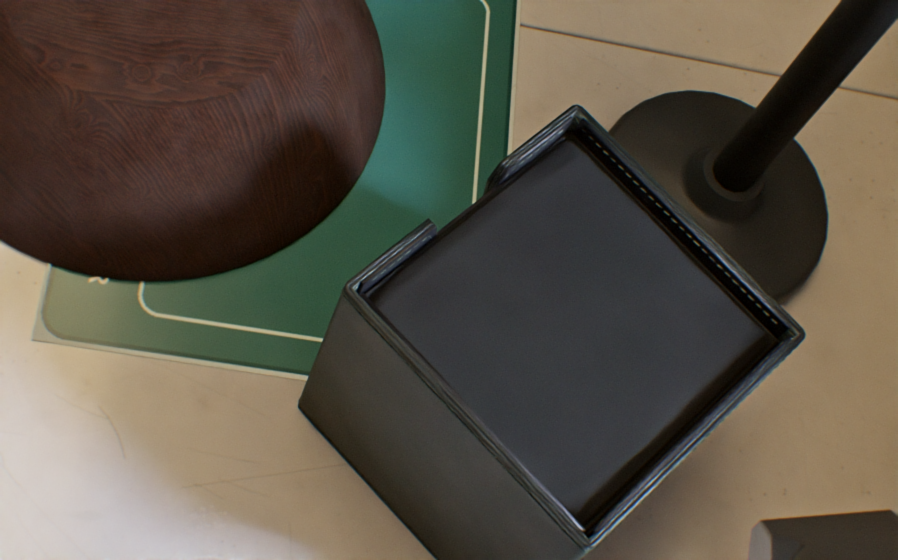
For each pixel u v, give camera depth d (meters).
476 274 0.423
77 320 0.489
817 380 0.545
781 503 0.521
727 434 0.528
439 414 0.408
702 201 0.539
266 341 0.502
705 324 0.434
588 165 0.448
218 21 0.490
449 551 0.469
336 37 0.514
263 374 0.497
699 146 0.553
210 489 0.476
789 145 0.570
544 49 0.580
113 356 0.488
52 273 0.494
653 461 0.413
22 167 0.477
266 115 0.488
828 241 0.573
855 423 0.542
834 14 0.450
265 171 0.494
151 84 0.475
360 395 0.444
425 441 0.427
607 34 0.590
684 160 0.549
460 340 0.414
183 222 0.488
